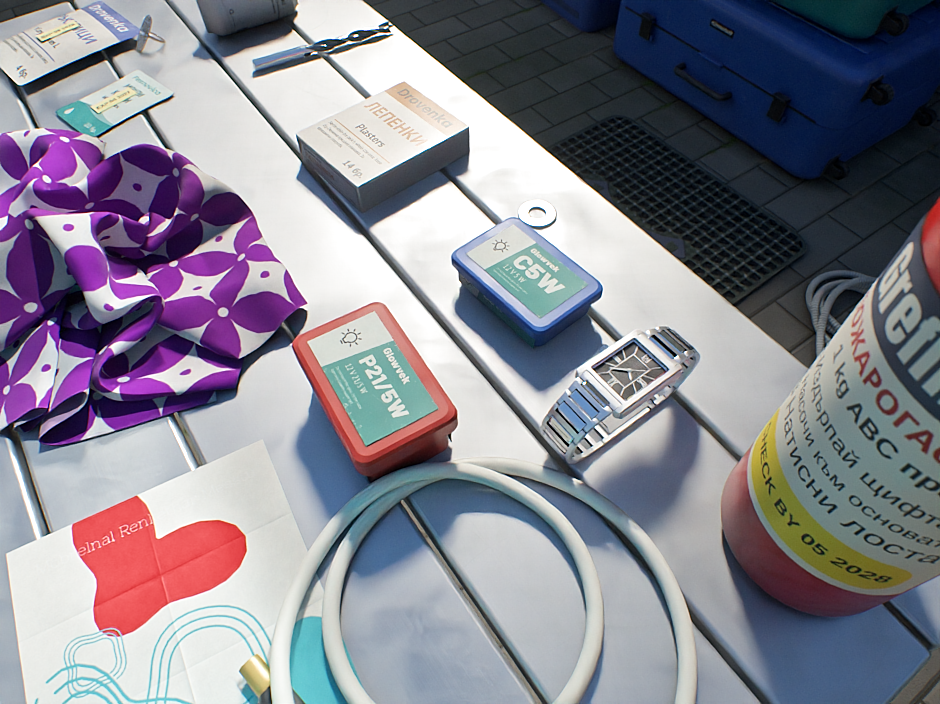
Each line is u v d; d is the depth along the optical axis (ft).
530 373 1.146
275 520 0.990
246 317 1.176
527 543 0.971
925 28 4.394
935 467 0.561
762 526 0.838
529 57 5.862
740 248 4.425
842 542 0.716
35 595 0.925
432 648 0.887
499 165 1.472
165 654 0.880
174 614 0.911
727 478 0.997
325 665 0.872
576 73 5.710
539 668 0.872
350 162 1.370
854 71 4.118
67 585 0.933
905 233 4.555
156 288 1.165
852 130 4.523
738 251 4.408
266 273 1.200
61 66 1.680
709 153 5.066
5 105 1.628
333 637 0.869
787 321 4.103
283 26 1.832
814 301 4.080
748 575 0.919
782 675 0.863
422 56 1.735
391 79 1.673
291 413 1.102
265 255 1.250
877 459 0.611
